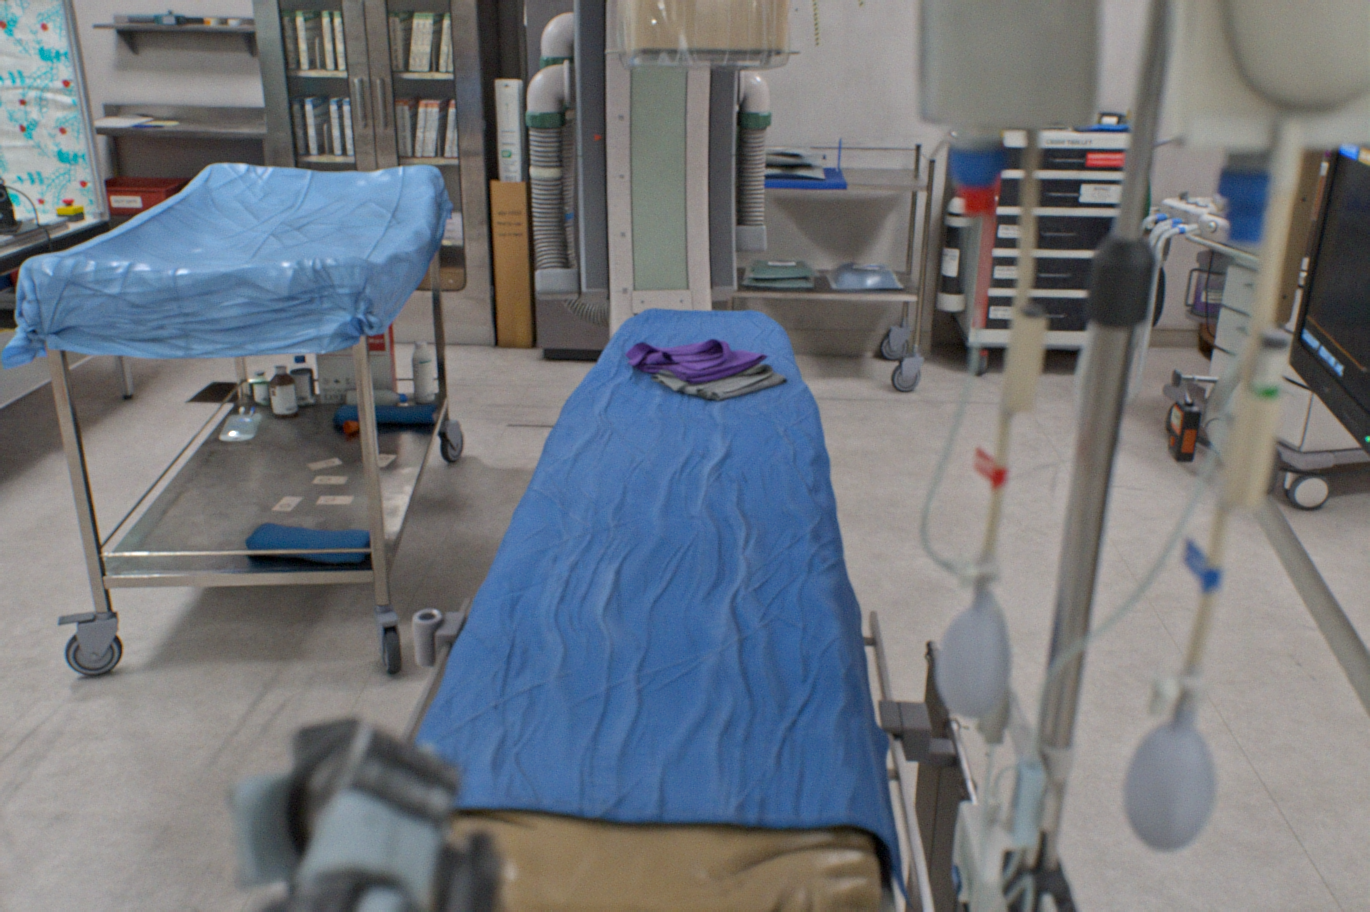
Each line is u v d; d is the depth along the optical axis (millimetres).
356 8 4988
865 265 5053
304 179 3812
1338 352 1701
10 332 5641
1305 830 2469
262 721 2779
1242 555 3626
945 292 5169
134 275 2598
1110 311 725
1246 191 603
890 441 4468
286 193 3743
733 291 3359
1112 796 2561
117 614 2939
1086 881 2322
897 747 1388
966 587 798
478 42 5020
